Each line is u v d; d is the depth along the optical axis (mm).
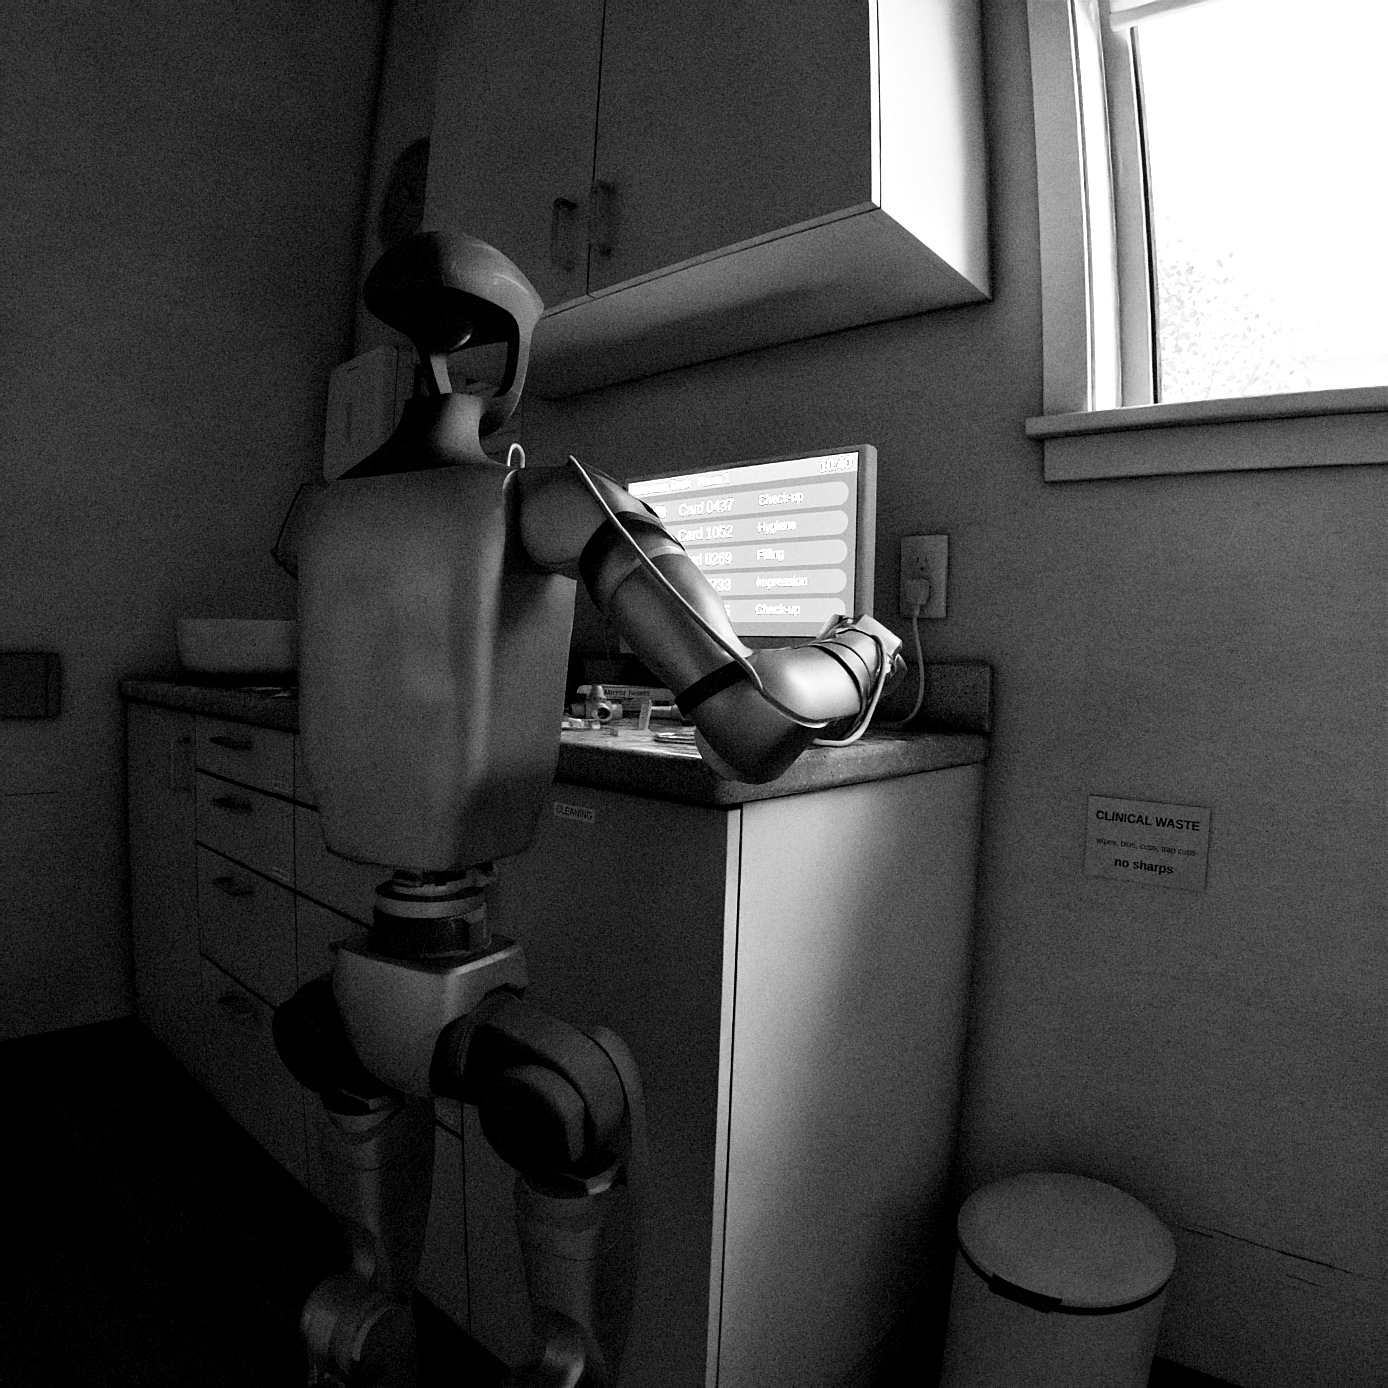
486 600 598
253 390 2132
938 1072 1141
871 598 1138
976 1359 880
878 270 1101
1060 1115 1113
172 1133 1647
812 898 882
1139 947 1055
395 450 639
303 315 2215
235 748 1484
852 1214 989
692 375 1530
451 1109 1063
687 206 1098
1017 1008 1158
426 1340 1163
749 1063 816
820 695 545
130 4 1774
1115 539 1076
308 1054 715
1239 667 982
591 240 1165
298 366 2218
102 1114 1678
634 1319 858
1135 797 1062
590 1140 622
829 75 954
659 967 830
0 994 1733
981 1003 1192
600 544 574
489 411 691
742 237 1041
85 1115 1663
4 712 1719
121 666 1932
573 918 908
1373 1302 849
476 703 600
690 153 1095
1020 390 1153
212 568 2087
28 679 1755
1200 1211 988
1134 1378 830
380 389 2031
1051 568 1131
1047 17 1082
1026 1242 885
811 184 975
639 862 846
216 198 2004
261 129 2067
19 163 1652
